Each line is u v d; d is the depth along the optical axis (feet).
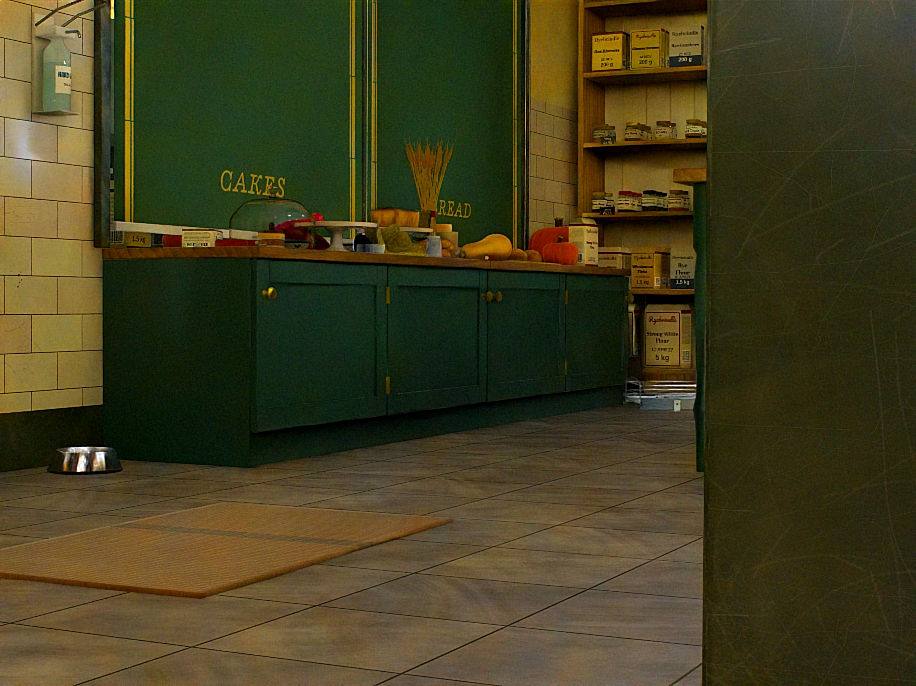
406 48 18.877
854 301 1.815
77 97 13.504
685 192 23.447
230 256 13.211
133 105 14.116
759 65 1.859
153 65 14.373
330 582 7.809
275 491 11.552
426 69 19.363
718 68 1.882
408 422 15.869
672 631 6.667
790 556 1.855
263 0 16.026
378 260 14.948
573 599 7.387
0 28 12.622
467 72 20.425
